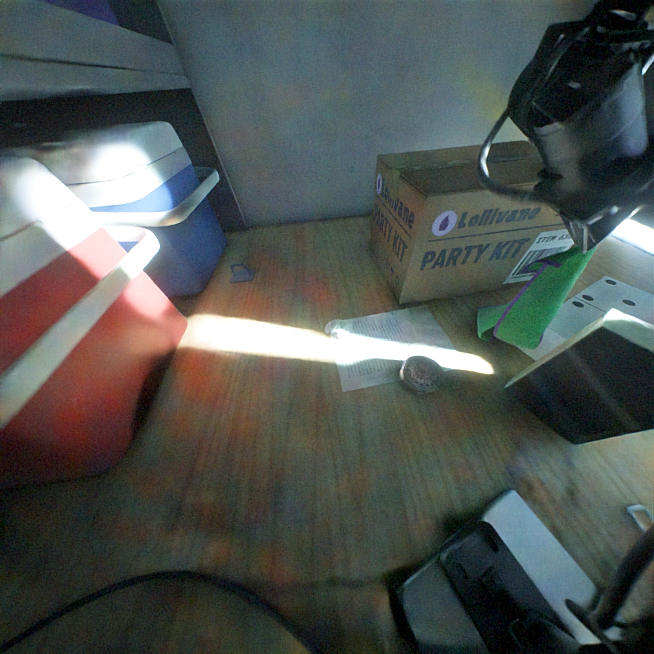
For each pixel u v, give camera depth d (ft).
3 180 0.736
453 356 1.318
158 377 1.288
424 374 1.141
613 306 1.221
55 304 0.834
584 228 0.783
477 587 0.670
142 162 1.350
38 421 0.751
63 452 0.818
